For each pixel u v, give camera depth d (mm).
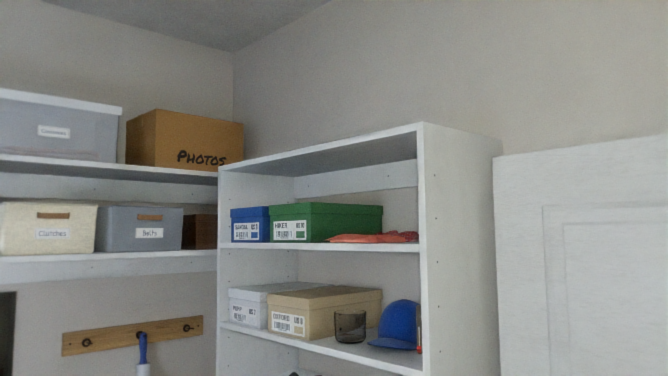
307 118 1939
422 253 1064
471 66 1397
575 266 1043
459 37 1432
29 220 1498
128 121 1965
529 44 1272
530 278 1113
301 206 1407
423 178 1073
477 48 1386
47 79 1838
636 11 1091
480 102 1369
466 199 1175
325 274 1810
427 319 1045
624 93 1100
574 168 1054
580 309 1031
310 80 1938
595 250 1016
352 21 1776
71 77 1895
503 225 1168
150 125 1815
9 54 1762
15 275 1707
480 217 1211
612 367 981
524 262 1125
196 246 1907
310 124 1923
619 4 1117
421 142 1082
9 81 1755
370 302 1541
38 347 1753
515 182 1152
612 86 1119
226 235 1729
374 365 1149
